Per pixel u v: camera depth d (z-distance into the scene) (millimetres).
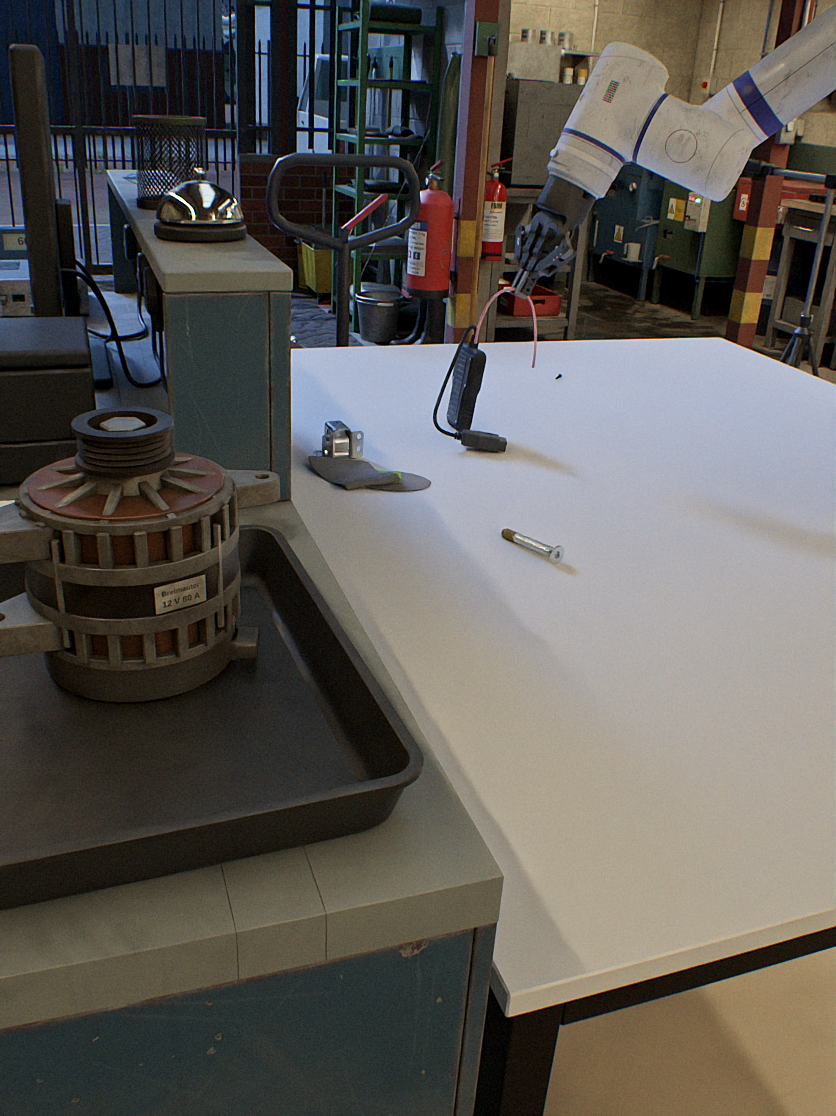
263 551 700
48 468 562
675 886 660
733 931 625
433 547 1136
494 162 5076
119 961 402
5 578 644
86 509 511
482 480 1341
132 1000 414
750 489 1366
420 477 1333
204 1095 455
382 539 1149
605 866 675
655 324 6578
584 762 782
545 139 5154
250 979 431
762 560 1151
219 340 772
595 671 908
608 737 814
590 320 6573
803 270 6237
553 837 700
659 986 637
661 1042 1255
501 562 1109
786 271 5902
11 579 646
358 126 5374
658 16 7293
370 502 1250
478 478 1347
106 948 403
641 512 1267
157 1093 444
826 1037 1270
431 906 448
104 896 429
